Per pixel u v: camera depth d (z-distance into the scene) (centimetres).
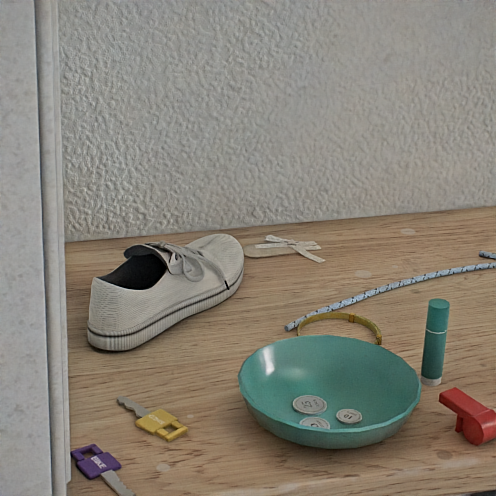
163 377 99.0
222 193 121.8
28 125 71.7
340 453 91.1
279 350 98.3
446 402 94.0
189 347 103.1
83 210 118.7
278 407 95.2
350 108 121.6
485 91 124.7
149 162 118.5
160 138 117.7
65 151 115.8
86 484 86.8
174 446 91.0
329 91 120.3
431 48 121.2
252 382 95.5
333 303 110.6
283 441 92.1
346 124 122.2
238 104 118.4
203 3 113.4
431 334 97.6
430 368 98.8
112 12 111.6
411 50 120.8
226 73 116.8
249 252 117.8
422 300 111.7
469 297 112.5
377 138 123.7
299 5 115.9
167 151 118.5
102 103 114.8
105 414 94.3
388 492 90.0
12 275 75.3
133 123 116.4
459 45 121.9
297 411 94.8
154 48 114.0
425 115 124.1
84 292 110.6
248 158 121.0
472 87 124.2
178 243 119.7
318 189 124.4
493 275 116.4
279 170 122.4
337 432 88.0
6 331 76.8
